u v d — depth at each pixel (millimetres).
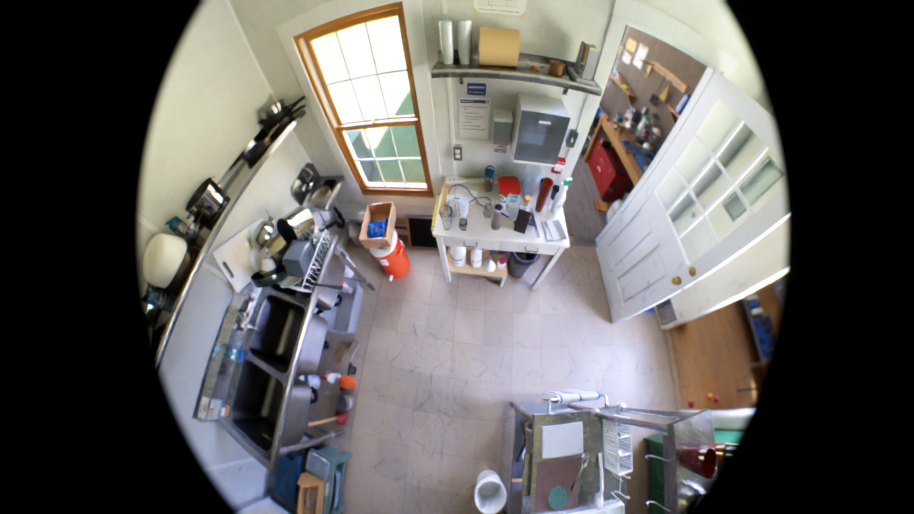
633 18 616
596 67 874
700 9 434
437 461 1288
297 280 1029
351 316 1935
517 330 1849
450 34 804
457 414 1493
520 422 1255
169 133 439
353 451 1283
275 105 993
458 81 1089
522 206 1505
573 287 2033
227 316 853
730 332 1439
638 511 833
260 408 913
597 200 2656
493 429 1418
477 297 2034
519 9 750
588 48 706
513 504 943
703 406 1138
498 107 1191
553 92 1053
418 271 2195
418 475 1222
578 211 2557
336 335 1825
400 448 1334
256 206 1114
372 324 1900
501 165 1550
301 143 1489
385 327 1888
